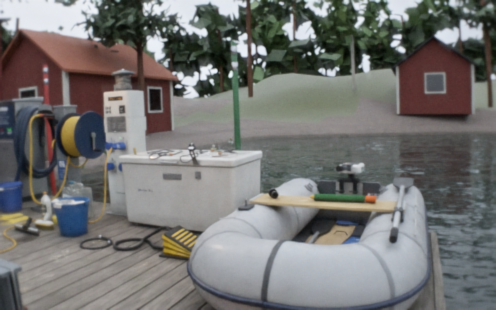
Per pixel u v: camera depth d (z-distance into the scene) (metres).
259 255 1.385
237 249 1.462
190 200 2.747
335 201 2.125
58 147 3.525
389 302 1.282
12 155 3.834
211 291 1.430
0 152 3.934
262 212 2.103
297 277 1.286
